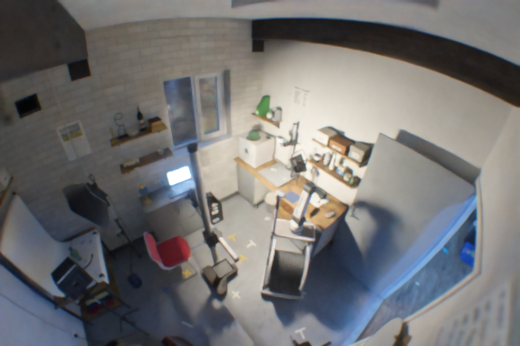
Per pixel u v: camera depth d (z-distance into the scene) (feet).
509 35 1.161
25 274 3.614
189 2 3.586
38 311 3.367
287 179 9.745
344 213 8.822
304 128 9.047
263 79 9.917
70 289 3.581
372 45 4.667
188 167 9.722
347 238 8.354
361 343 4.387
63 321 4.311
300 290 7.516
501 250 1.500
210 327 6.692
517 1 0.540
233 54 8.219
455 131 4.227
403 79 4.969
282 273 7.199
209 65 7.809
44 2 0.949
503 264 1.315
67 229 6.554
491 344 0.756
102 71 5.254
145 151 7.827
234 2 3.491
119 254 8.849
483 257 1.871
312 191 6.520
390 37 4.175
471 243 9.068
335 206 8.483
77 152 5.827
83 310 5.624
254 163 10.398
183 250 8.058
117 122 6.477
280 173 10.114
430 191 4.853
